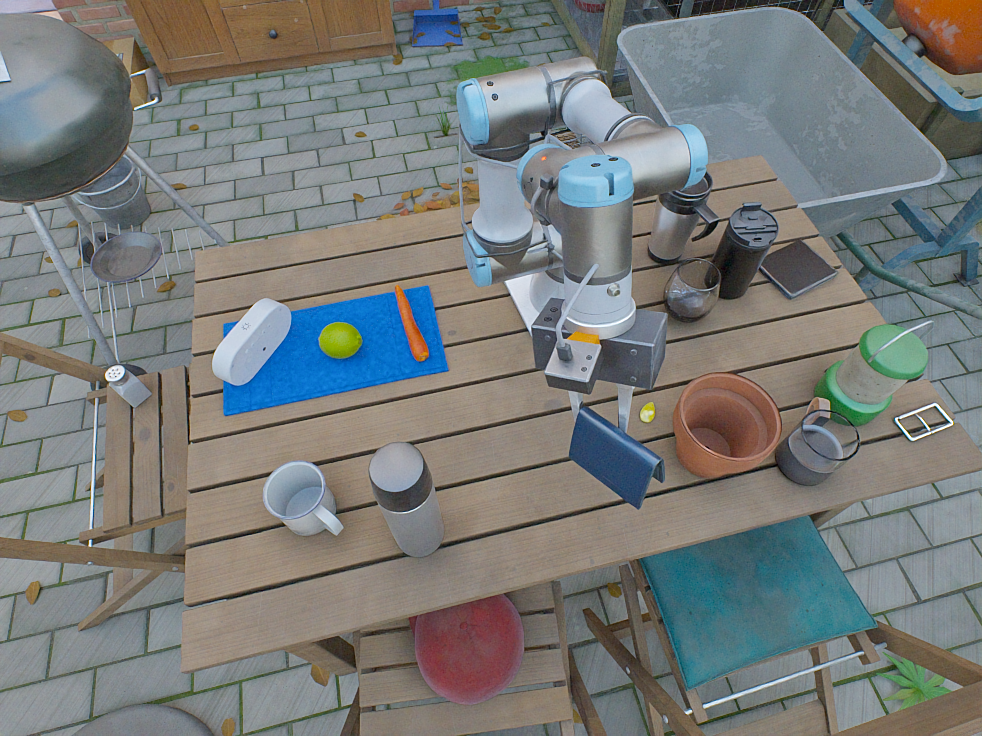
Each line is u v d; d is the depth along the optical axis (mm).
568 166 510
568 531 868
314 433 953
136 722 1323
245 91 2668
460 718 986
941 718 805
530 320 1060
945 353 1909
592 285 538
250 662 1435
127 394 1262
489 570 839
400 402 983
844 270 1134
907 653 1015
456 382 1003
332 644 1195
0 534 1604
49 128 1235
